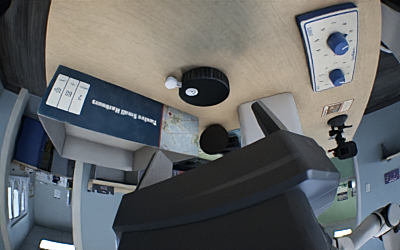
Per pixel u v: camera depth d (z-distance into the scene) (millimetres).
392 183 953
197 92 222
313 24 106
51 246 1667
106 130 196
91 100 188
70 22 102
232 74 214
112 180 1754
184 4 116
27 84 961
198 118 339
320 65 158
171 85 217
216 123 369
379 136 1316
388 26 87
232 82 231
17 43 463
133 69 196
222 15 128
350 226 2786
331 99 254
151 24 134
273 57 178
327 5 89
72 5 84
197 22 136
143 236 52
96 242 1301
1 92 669
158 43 160
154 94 256
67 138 416
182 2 114
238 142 406
